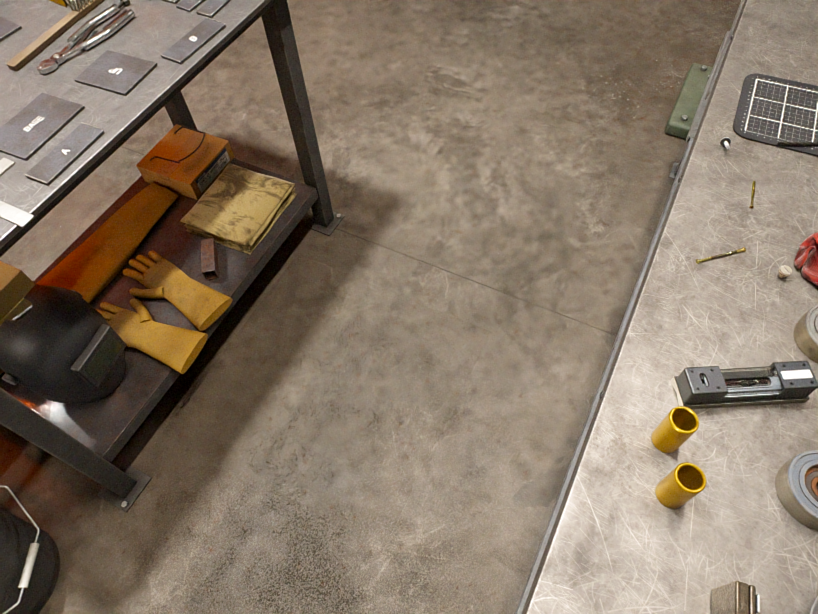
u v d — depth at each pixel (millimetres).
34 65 1171
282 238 1800
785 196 892
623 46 2531
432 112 2346
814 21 1124
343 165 2203
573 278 1890
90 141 1035
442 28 2649
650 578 617
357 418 1659
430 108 2359
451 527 1492
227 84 2487
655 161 2157
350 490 1551
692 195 900
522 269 1916
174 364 1516
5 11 1279
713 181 914
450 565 1444
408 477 1564
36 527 1363
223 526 1513
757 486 664
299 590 1426
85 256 1705
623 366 749
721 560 624
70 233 2069
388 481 1560
